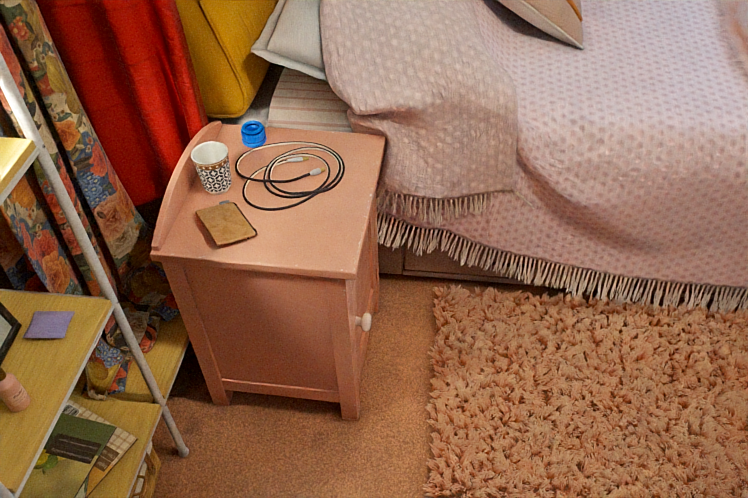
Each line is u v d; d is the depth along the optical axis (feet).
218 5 5.268
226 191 5.170
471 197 5.930
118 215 5.251
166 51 5.072
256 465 5.862
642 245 6.187
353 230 4.853
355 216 4.951
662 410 6.009
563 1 6.092
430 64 5.366
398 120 5.577
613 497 5.487
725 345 6.437
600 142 5.523
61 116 4.481
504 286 7.161
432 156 5.729
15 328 4.206
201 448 5.984
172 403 6.298
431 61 5.363
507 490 5.603
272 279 4.902
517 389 6.204
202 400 6.311
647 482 5.576
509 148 5.567
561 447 5.811
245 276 4.921
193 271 4.964
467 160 5.630
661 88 5.796
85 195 4.930
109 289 4.373
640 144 5.498
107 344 5.583
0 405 3.891
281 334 5.376
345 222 4.911
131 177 5.780
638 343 6.527
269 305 5.128
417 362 6.538
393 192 6.002
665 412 6.025
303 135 5.625
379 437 6.012
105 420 5.166
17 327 4.223
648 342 6.577
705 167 5.489
